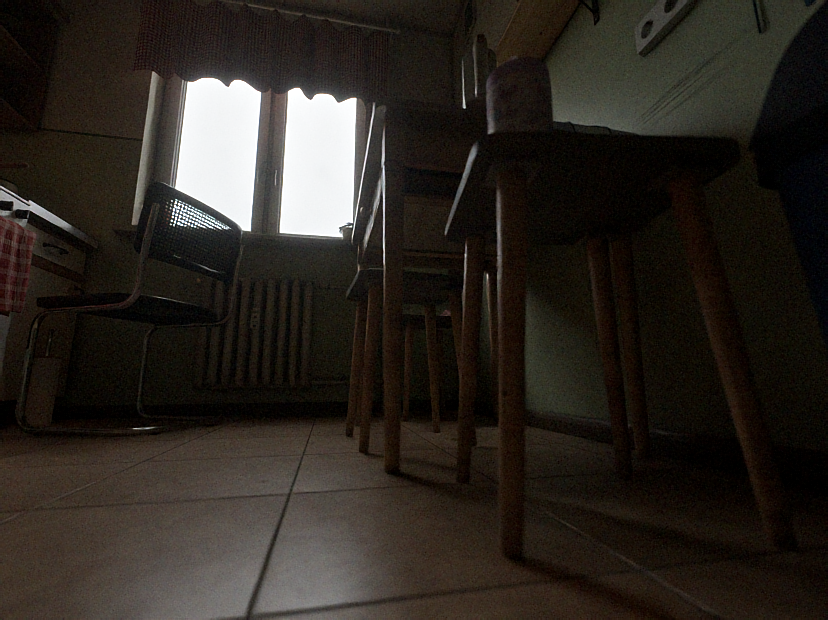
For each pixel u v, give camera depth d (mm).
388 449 745
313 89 2348
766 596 316
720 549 403
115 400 1909
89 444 1099
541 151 461
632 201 593
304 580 345
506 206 474
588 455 901
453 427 1443
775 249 686
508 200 474
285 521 490
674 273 887
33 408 1572
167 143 2320
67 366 1865
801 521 480
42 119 2066
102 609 303
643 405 874
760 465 420
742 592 322
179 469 782
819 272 350
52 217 1670
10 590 331
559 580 344
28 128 2002
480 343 2016
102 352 1934
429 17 2587
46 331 1719
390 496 592
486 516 503
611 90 1114
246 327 1939
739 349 445
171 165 2302
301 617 291
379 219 1163
